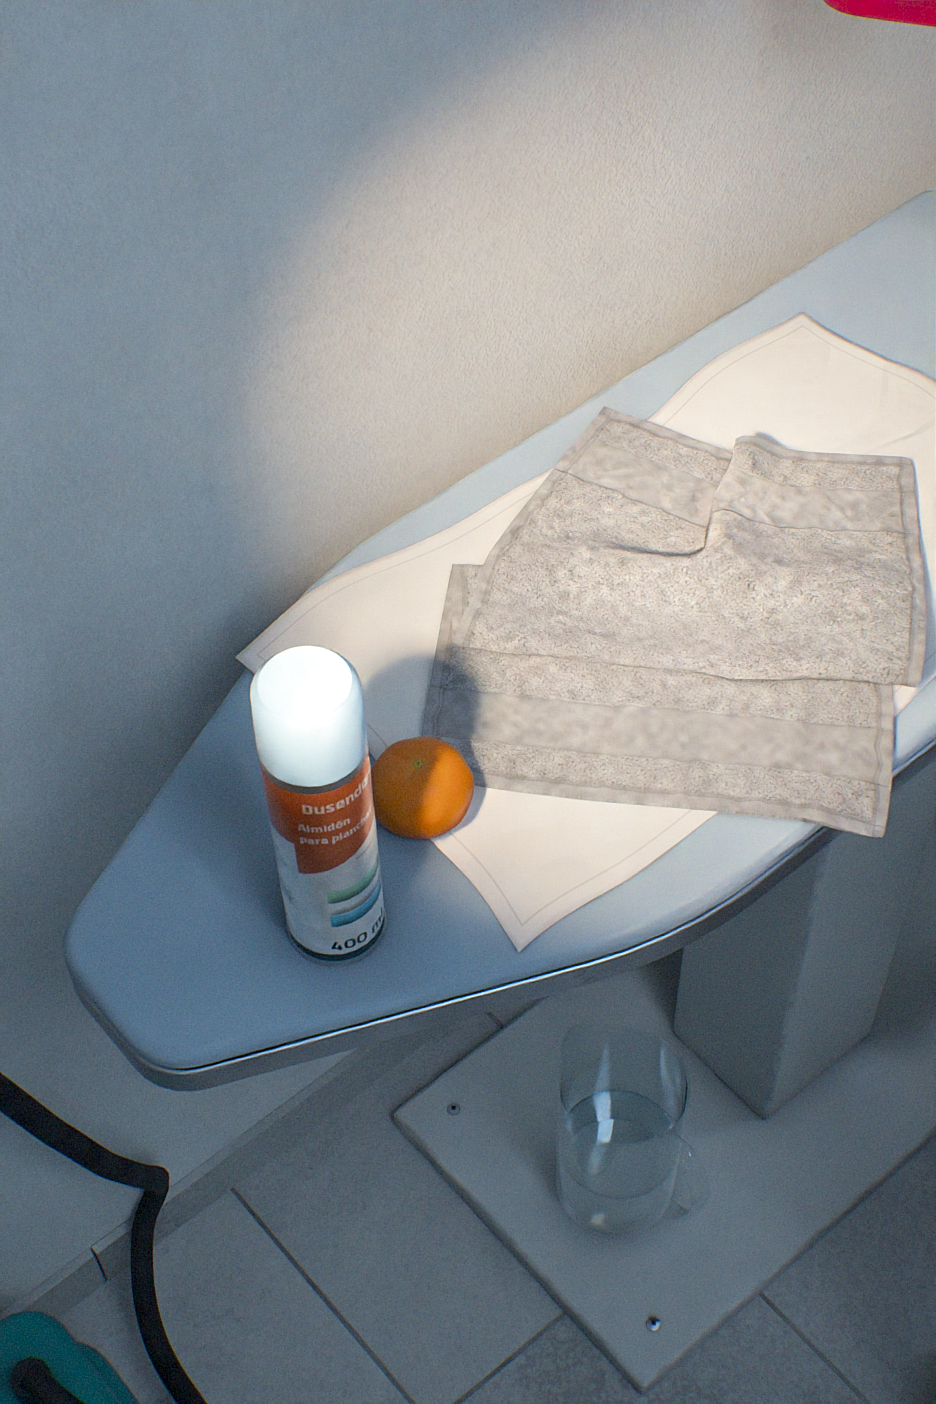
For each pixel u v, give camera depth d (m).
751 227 1.625
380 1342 1.979
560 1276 1.986
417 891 1.236
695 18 1.409
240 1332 1.988
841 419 1.469
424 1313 1.996
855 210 1.717
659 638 1.332
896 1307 1.991
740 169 1.563
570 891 1.232
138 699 1.472
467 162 1.344
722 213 1.585
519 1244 2.007
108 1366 1.823
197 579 1.430
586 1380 1.953
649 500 1.419
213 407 1.328
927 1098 2.094
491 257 1.425
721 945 1.931
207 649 1.490
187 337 1.270
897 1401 1.934
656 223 1.533
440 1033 2.183
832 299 1.548
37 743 1.424
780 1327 1.981
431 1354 1.971
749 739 1.294
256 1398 1.948
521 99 1.340
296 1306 2.003
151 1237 1.954
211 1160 2.023
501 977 1.206
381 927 1.209
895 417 1.471
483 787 1.280
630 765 1.283
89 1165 1.635
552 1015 2.160
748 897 1.264
